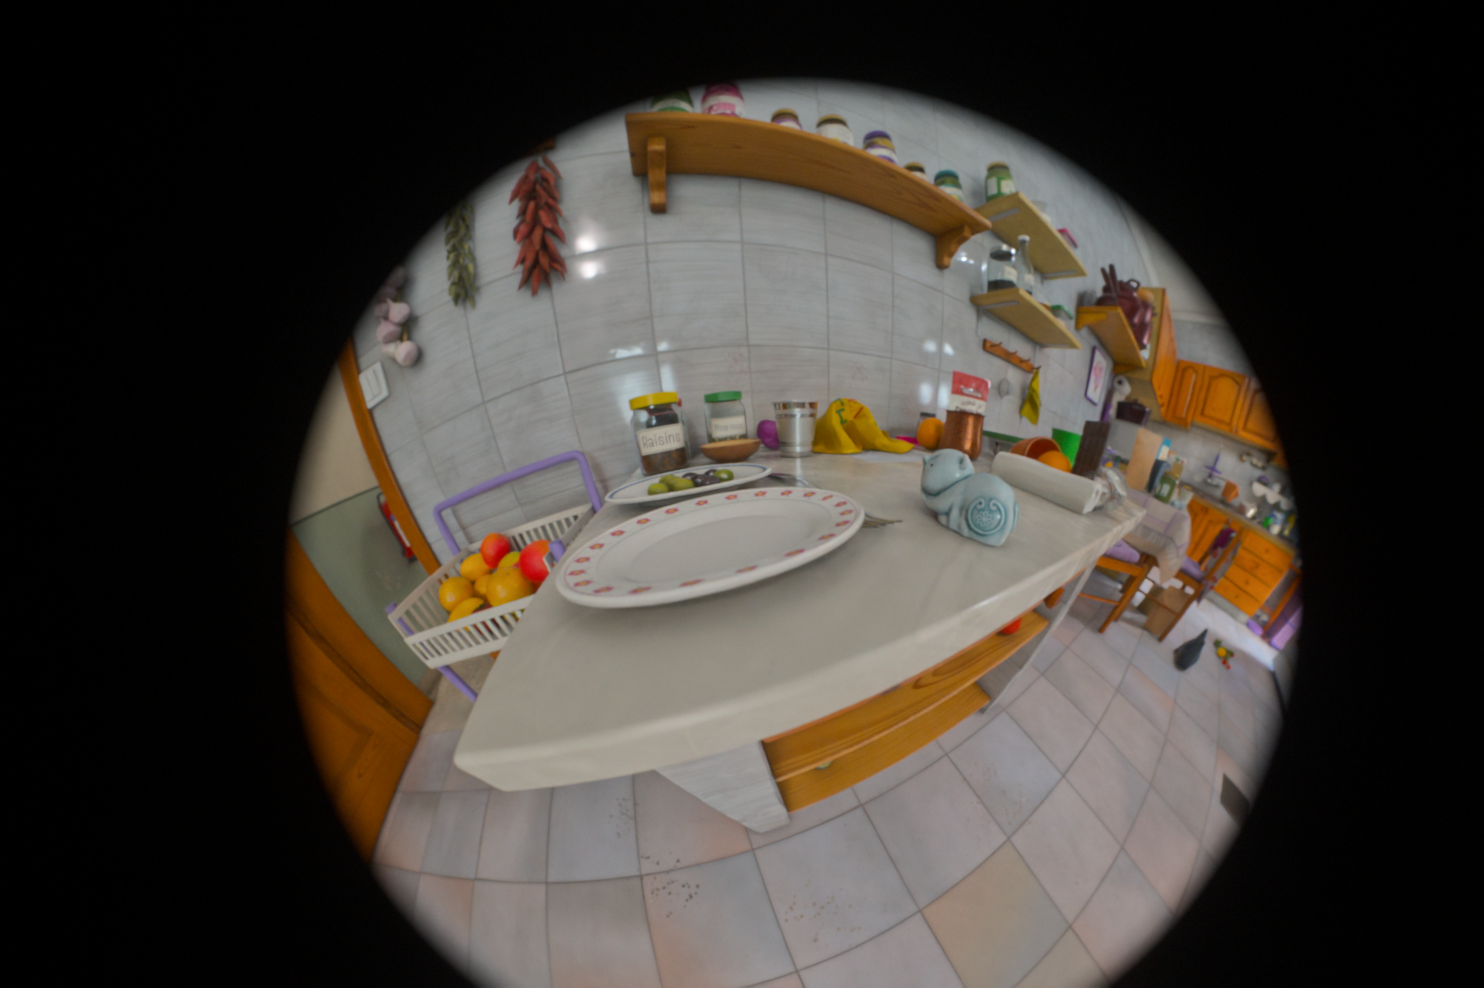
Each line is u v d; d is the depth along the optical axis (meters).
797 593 0.109
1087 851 0.325
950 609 0.097
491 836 0.378
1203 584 0.554
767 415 0.569
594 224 0.193
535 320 0.263
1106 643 0.906
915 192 0.223
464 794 0.443
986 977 0.181
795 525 0.155
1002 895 0.328
